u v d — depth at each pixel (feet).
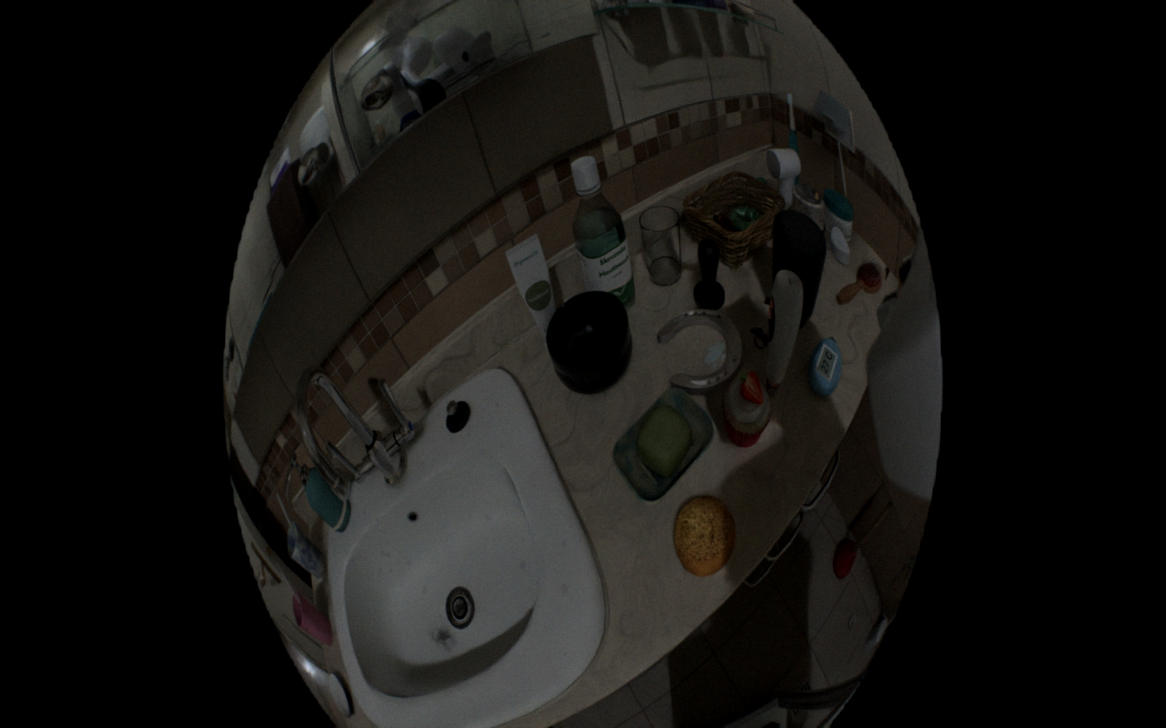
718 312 1.627
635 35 1.337
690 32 1.406
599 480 1.387
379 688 0.972
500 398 1.679
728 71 1.669
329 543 1.472
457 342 1.798
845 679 1.591
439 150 1.276
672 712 2.663
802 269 1.185
